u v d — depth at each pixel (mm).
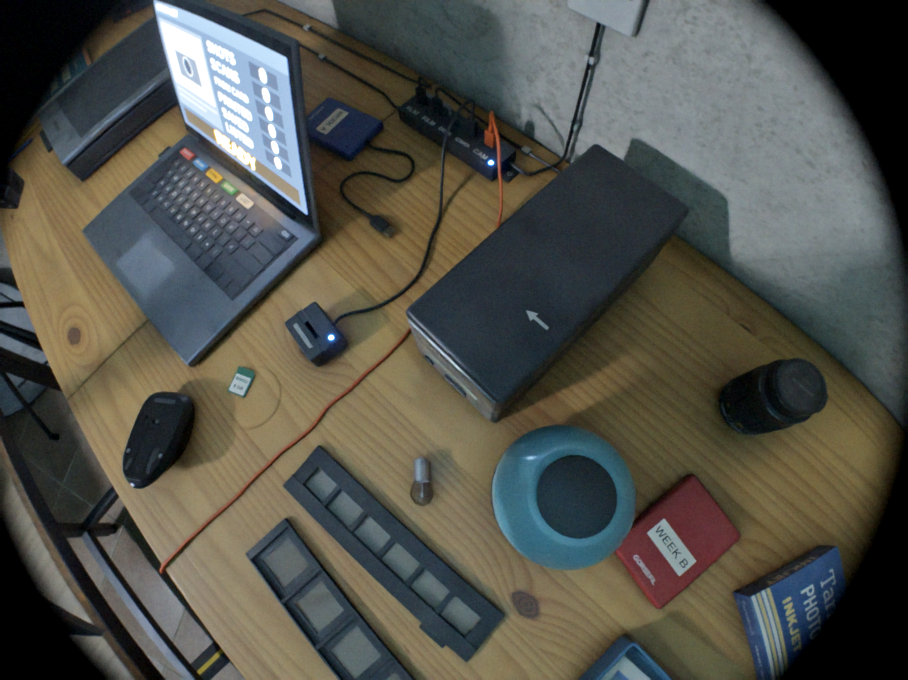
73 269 546
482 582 382
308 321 457
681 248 485
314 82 631
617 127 446
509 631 366
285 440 441
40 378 674
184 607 1046
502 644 362
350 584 389
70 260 553
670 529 371
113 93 597
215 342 479
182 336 475
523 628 366
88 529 1011
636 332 454
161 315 488
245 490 426
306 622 377
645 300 466
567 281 354
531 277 358
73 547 1113
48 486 1184
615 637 356
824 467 388
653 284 472
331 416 447
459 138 537
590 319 366
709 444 408
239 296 487
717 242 457
